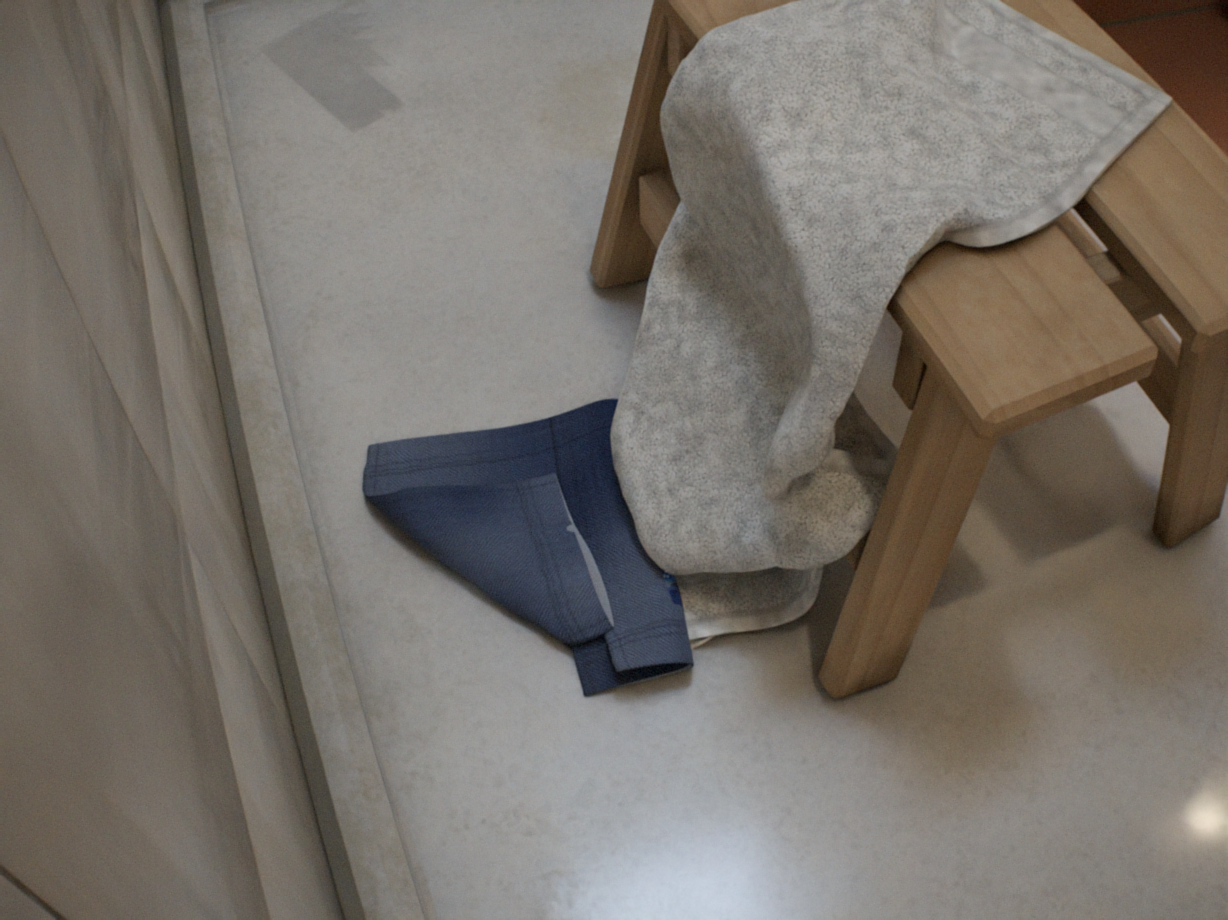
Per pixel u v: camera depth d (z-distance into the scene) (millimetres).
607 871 698
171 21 1097
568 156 1012
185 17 1097
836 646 723
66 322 420
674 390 756
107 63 681
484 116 1041
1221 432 723
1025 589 792
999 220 586
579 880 695
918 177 611
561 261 949
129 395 512
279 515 798
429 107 1050
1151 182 621
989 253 592
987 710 748
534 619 772
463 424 868
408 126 1037
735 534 725
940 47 668
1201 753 726
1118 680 755
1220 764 721
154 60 980
